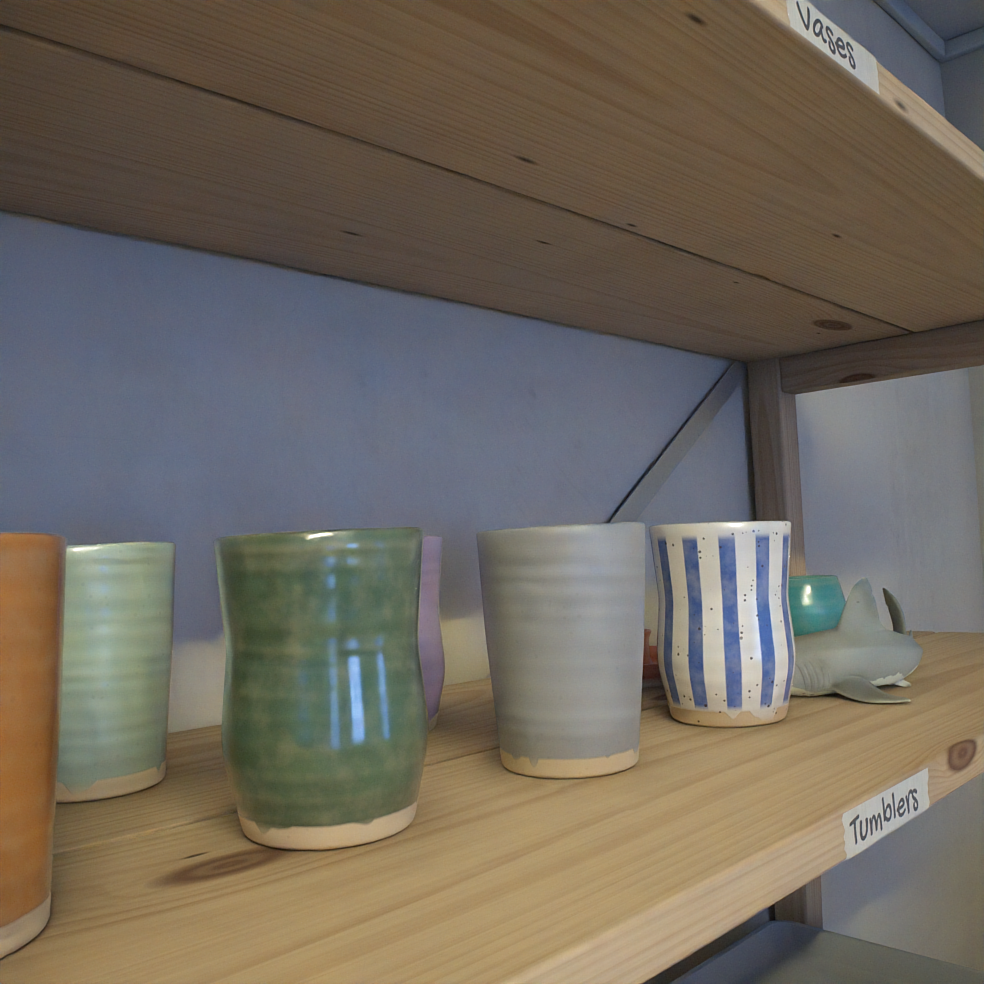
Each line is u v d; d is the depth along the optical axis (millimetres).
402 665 320
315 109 389
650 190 496
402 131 414
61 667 251
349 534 304
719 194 505
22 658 229
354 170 454
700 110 404
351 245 566
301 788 299
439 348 703
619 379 857
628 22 332
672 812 332
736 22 334
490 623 405
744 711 472
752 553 473
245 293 589
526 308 736
